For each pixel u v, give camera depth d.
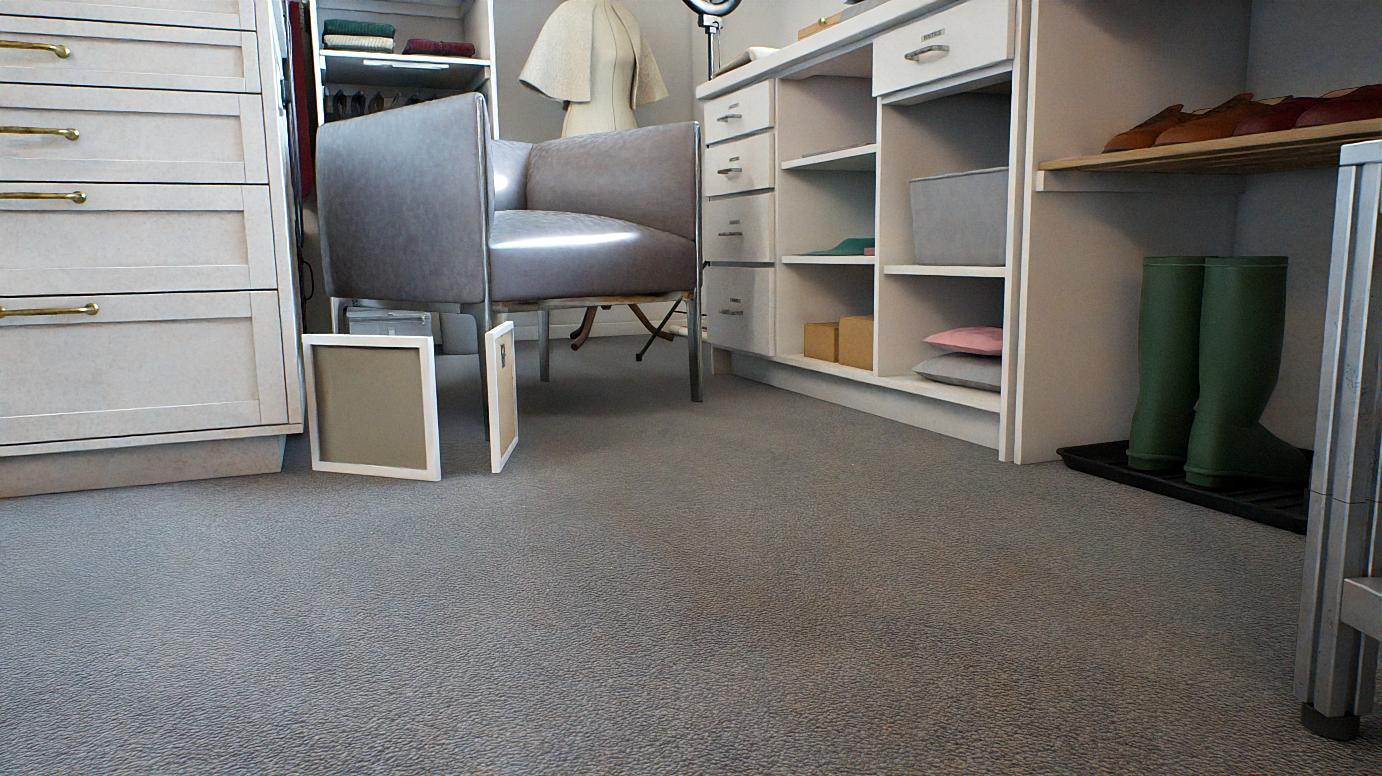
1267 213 1.765
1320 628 0.756
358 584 1.136
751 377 2.866
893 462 1.737
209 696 0.852
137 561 1.234
